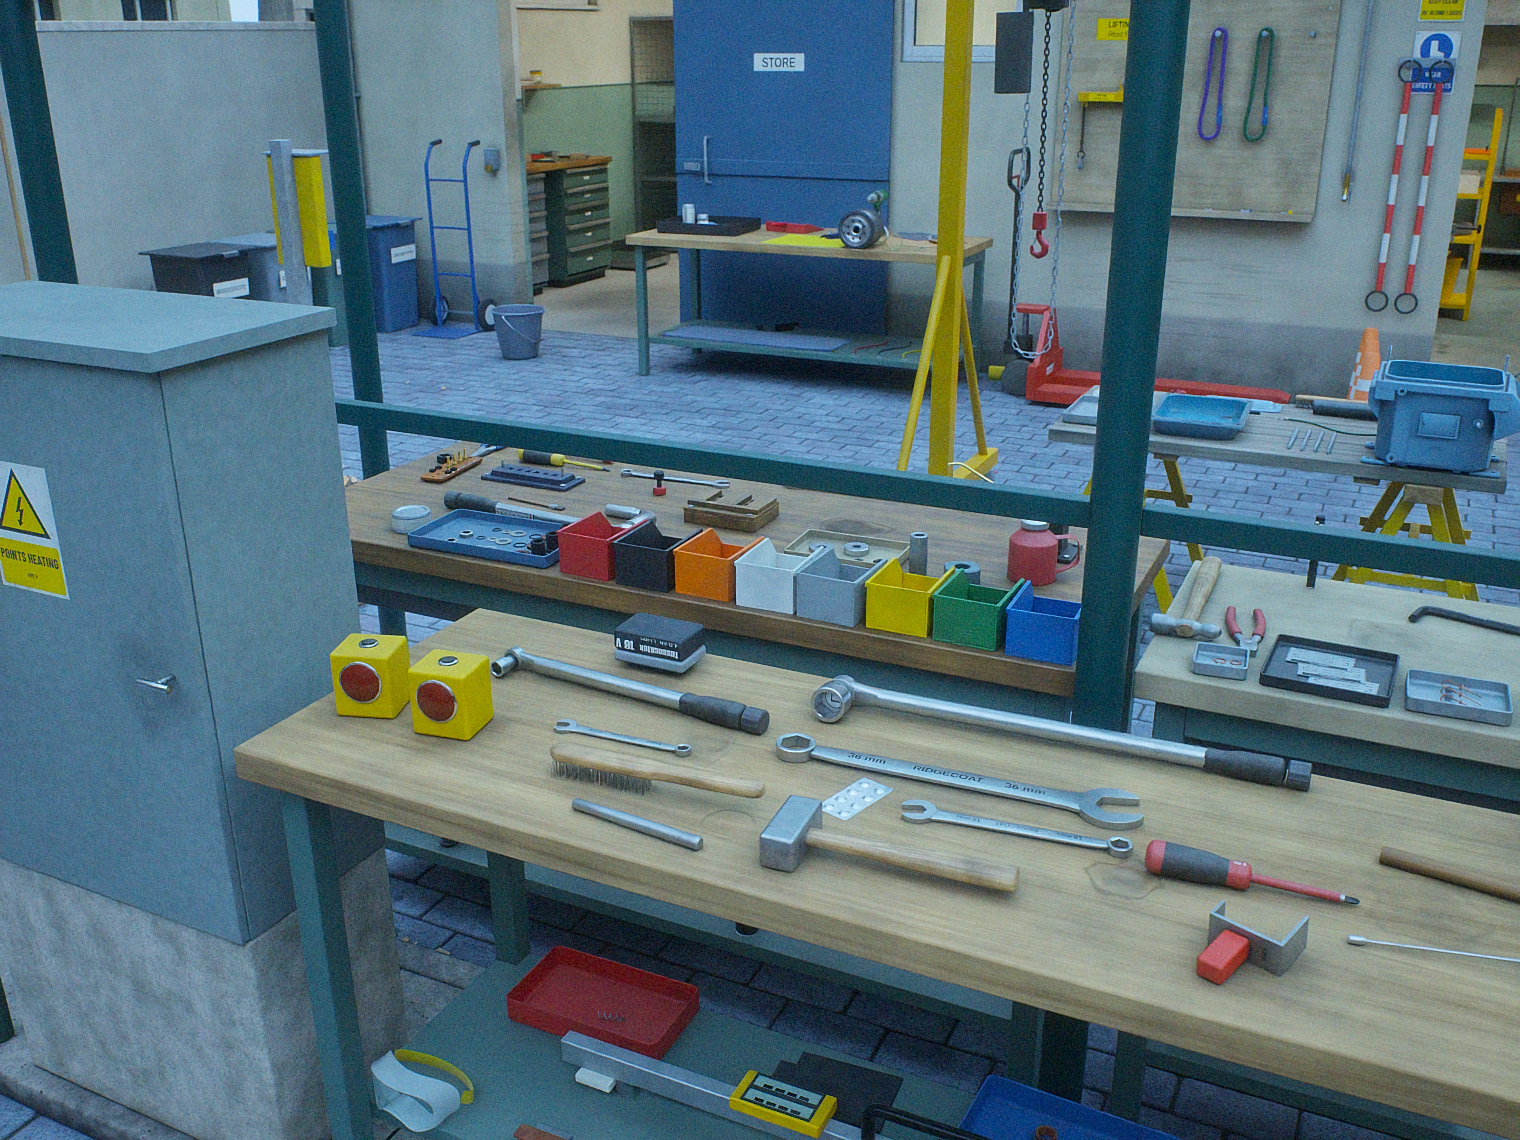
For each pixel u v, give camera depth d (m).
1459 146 6.284
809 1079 2.131
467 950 2.812
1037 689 2.065
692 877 1.540
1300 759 2.006
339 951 1.969
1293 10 6.384
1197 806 1.671
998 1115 2.058
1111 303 1.773
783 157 7.699
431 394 7.247
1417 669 1.929
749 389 7.295
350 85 3.211
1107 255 7.143
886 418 6.723
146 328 1.825
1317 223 6.655
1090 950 1.409
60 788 2.088
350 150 3.247
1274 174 6.651
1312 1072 1.280
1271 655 2.007
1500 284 10.338
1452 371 3.904
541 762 1.784
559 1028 2.225
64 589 1.922
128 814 2.031
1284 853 1.573
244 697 1.940
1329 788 1.708
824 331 7.701
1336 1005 1.323
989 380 7.460
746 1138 2.024
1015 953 1.405
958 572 2.199
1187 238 6.942
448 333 8.705
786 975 2.733
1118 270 1.751
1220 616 2.168
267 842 2.025
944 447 4.727
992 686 2.131
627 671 2.040
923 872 1.519
